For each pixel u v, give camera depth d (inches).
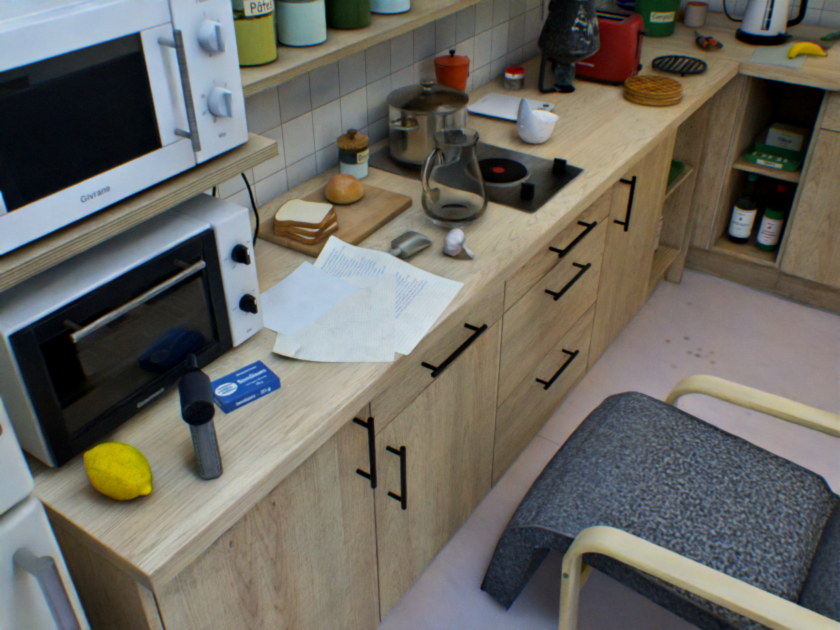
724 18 128.17
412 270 65.39
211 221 51.47
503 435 84.38
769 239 124.99
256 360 56.40
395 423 62.83
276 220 68.41
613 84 102.23
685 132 117.53
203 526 44.31
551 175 80.32
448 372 67.93
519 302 76.09
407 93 80.52
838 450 99.79
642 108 95.97
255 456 48.70
